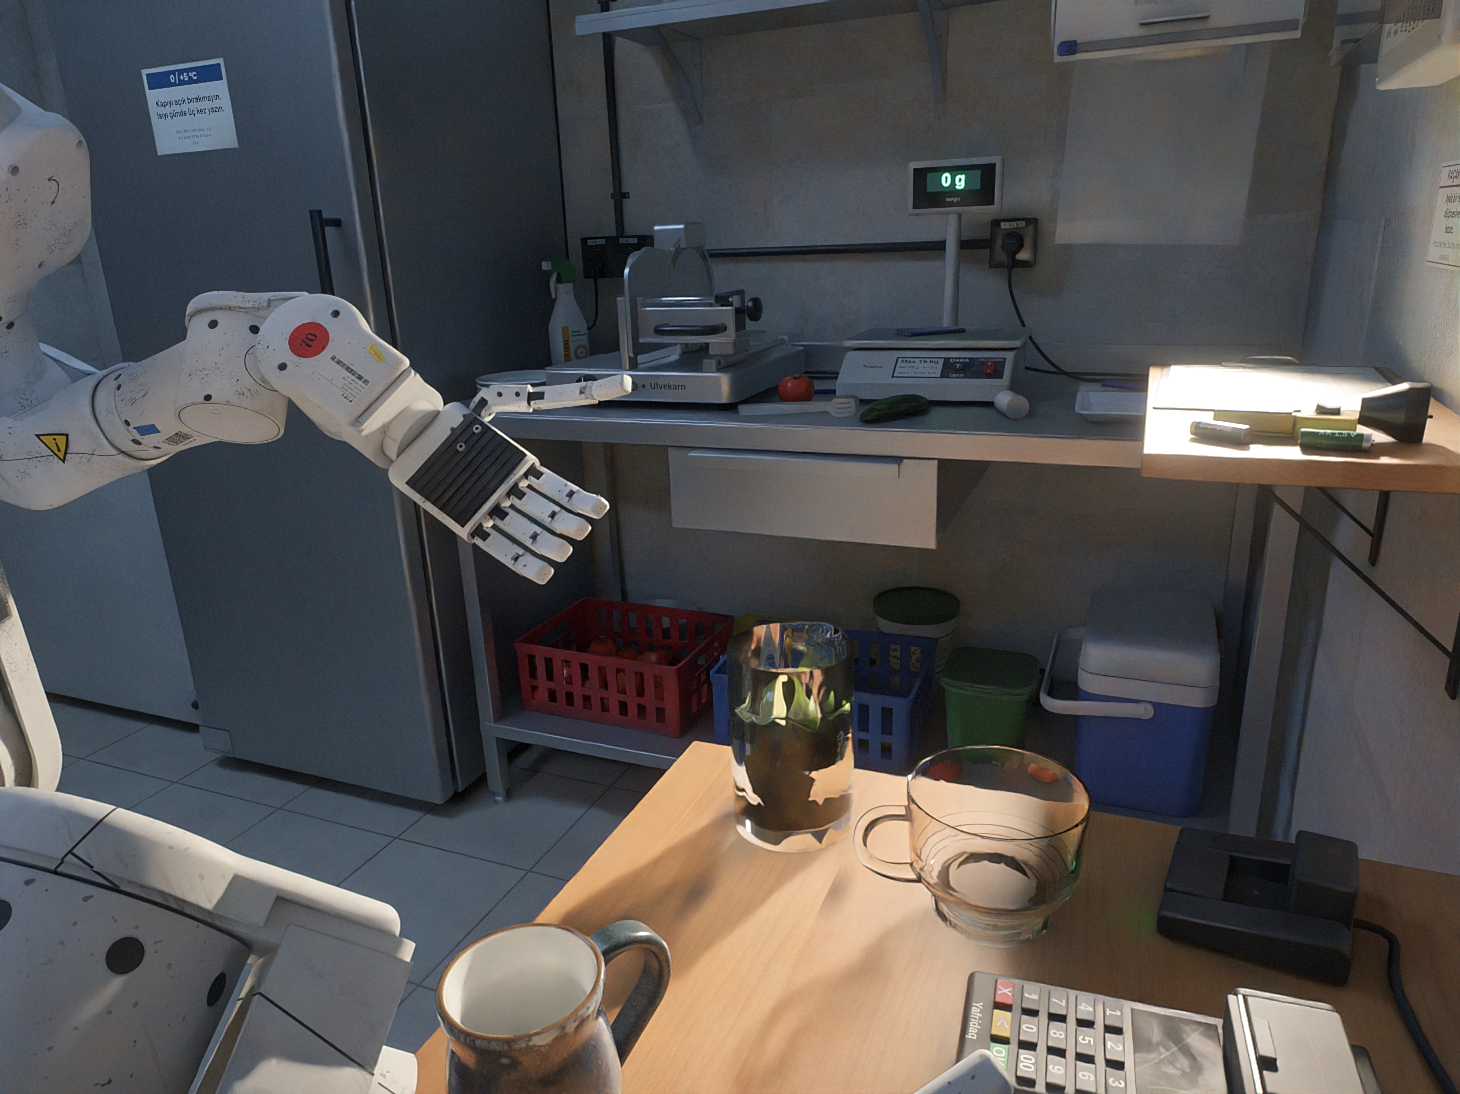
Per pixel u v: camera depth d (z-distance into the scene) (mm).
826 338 2208
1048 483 2109
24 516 2545
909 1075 511
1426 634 825
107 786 2317
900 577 2307
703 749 844
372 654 2049
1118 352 1964
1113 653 1637
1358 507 1266
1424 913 612
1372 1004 544
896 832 717
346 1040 244
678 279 1924
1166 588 2077
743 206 2195
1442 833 836
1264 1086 428
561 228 2337
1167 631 1690
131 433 784
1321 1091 423
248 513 2072
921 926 620
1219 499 1986
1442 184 995
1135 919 618
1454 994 549
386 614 1999
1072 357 2001
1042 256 1984
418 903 1857
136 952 227
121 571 2453
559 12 2232
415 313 1900
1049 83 1890
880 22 1975
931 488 1550
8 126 663
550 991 487
